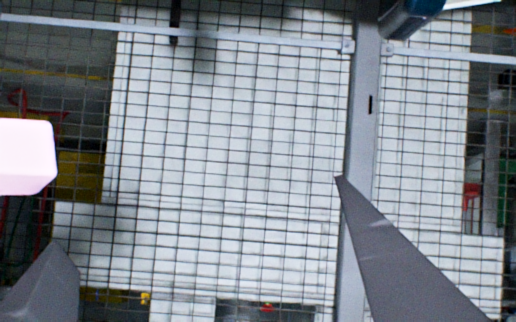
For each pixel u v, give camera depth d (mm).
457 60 2189
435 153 2157
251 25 2187
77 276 172
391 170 2149
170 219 2119
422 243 2127
